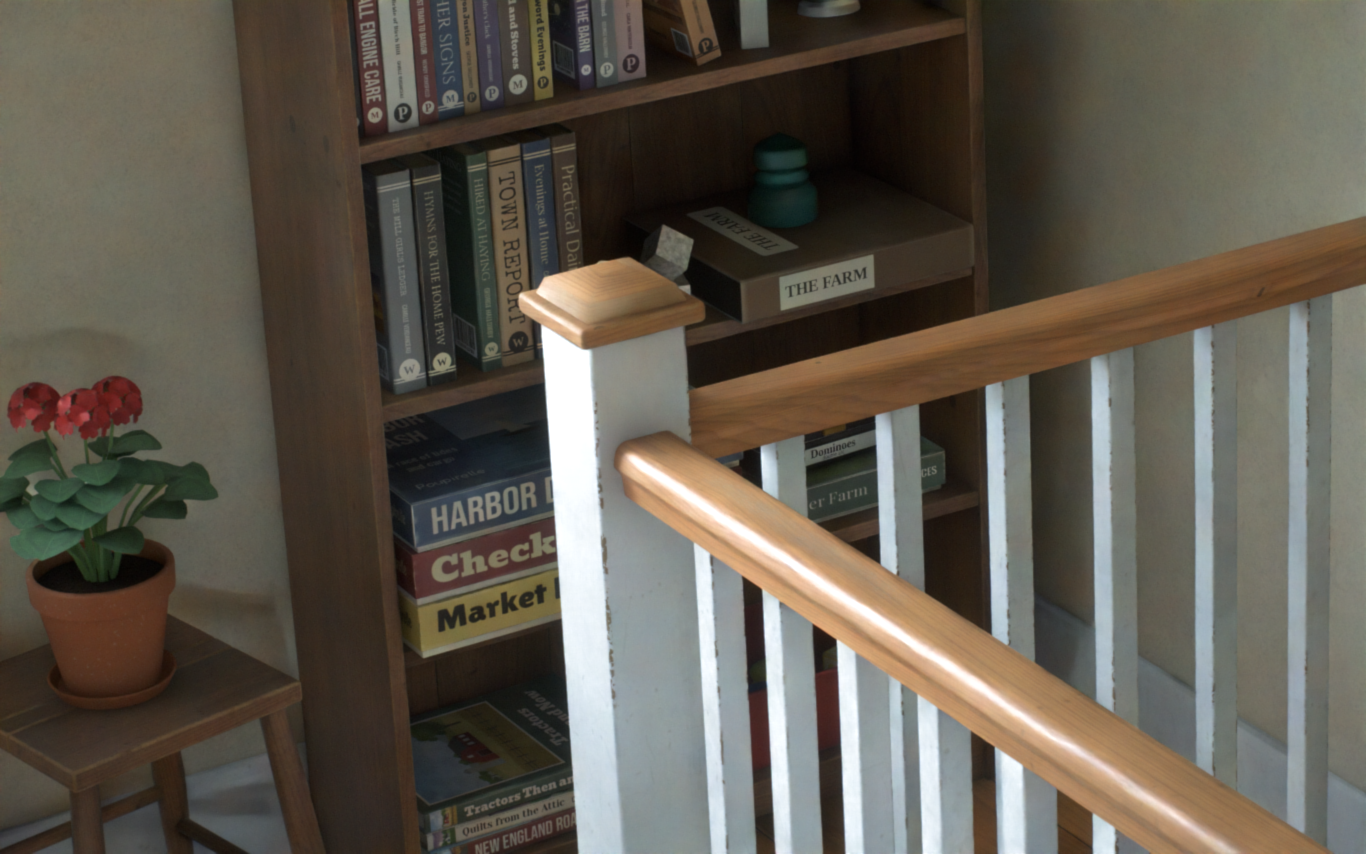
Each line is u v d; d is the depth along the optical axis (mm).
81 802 3750
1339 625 4040
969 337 3261
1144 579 4362
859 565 2828
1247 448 4119
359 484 3949
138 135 3988
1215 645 3517
